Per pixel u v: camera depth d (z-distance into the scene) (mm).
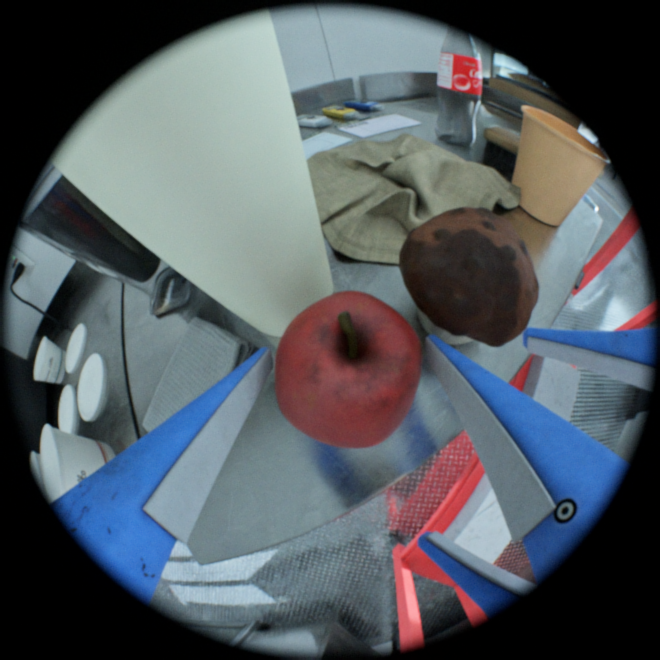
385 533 733
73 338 263
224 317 173
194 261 71
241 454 130
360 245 165
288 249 88
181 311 187
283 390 81
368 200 186
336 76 322
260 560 743
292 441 128
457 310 80
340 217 187
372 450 118
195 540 107
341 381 73
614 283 831
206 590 649
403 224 167
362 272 164
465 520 484
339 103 364
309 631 421
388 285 156
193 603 586
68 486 82
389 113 290
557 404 519
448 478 778
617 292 803
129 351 186
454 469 787
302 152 70
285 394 81
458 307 79
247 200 59
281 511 112
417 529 712
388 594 578
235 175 50
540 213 145
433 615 450
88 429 186
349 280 163
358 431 74
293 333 86
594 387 697
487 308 74
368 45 256
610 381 661
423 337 137
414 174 146
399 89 379
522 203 157
